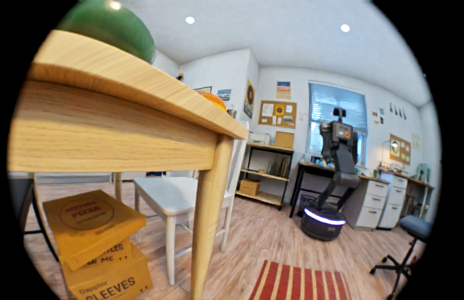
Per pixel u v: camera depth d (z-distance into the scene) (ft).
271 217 4.934
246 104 6.782
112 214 1.043
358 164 5.240
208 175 0.970
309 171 6.040
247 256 2.543
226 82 6.700
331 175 5.445
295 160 6.948
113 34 0.190
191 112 0.495
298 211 5.627
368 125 4.570
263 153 7.848
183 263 2.024
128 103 0.365
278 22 3.553
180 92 0.418
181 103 0.436
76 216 0.682
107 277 0.650
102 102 0.277
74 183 3.138
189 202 1.662
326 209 3.547
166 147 0.572
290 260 2.371
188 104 0.467
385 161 3.920
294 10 2.472
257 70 7.564
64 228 0.448
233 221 4.257
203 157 0.836
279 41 4.895
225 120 0.730
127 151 0.406
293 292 1.391
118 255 0.918
